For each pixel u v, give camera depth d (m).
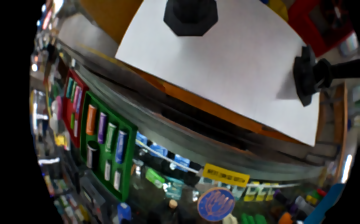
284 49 0.334
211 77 0.310
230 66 0.315
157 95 1.152
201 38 0.325
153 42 0.322
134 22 0.334
